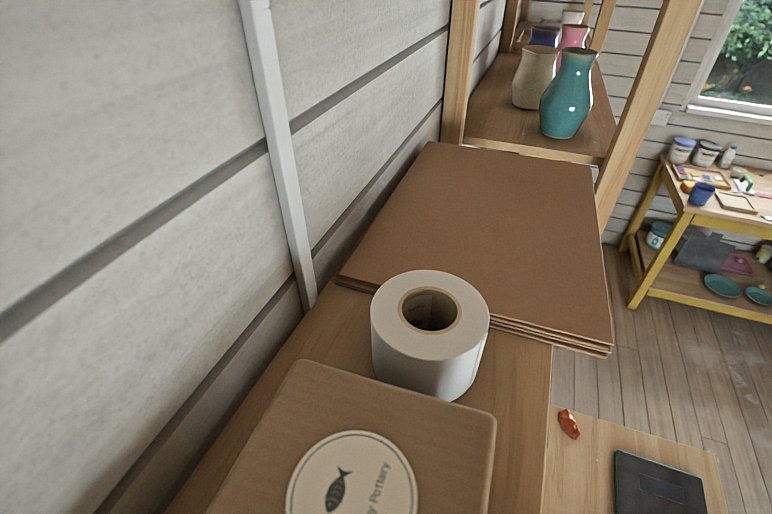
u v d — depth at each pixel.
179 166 0.185
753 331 2.185
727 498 1.501
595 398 1.873
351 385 0.211
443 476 0.174
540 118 0.748
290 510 0.162
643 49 2.055
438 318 0.298
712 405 1.827
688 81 2.063
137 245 0.172
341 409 0.200
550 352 0.307
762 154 2.130
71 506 0.166
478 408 0.270
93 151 0.144
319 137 0.307
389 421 0.194
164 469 0.222
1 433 0.133
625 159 0.631
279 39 0.232
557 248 0.394
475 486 0.170
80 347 0.156
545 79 0.822
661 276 2.279
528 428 0.259
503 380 0.288
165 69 0.164
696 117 2.152
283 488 0.170
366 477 0.172
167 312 0.198
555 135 0.738
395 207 0.455
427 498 0.166
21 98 0.117
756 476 1.561
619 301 2.388
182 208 0.194
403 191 0.484
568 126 0.715
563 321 0.318
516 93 0.865
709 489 0.758
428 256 0.384
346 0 0.295
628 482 0.764
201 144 0.194
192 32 0.173
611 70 2.174
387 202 0.464
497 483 0.232
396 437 0.188
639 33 2.018
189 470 0.244
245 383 0.287
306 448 0.184
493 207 0.455
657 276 2.279
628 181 2.519
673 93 2.125
